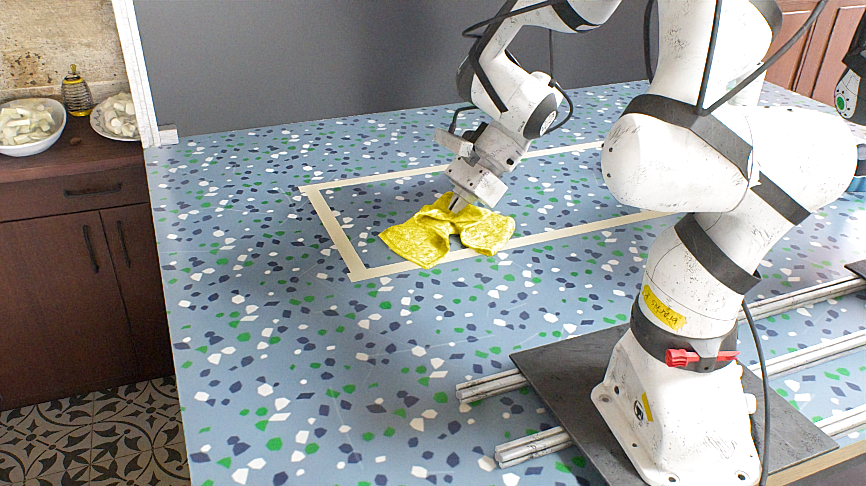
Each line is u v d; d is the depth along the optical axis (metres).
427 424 0.874
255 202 1.374
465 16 1.779
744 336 1.042
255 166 1.518
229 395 0.910
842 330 1.061
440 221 1.274
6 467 1.918
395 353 0.990
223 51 1.589
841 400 0.929
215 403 0.897
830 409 0.913
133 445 1.996
